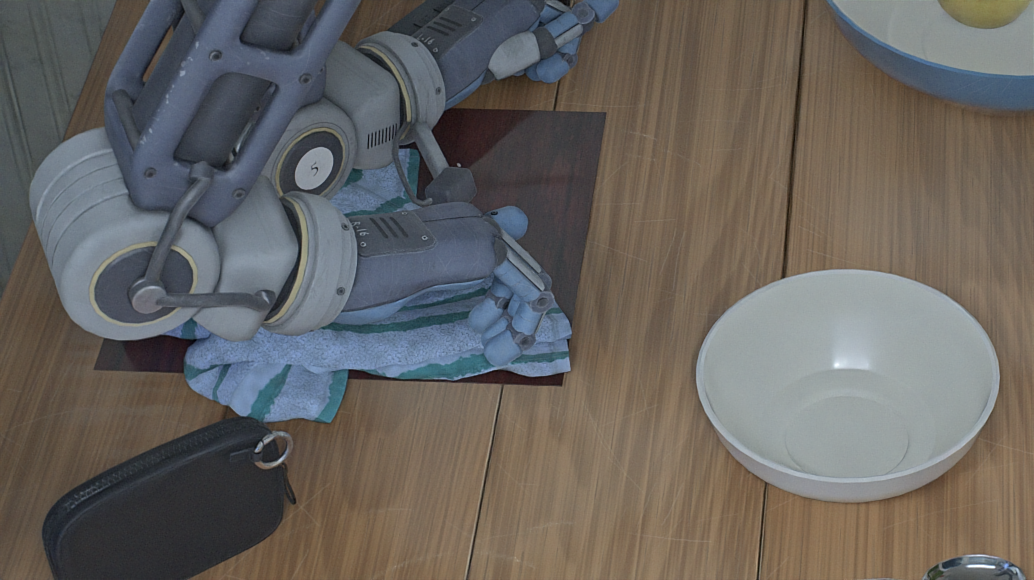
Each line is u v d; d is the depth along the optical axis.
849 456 1.596
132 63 1.209
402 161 1.798
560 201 1.771
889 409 1.622
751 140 1.815
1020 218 1.752
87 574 1.492
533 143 1.815
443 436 1.623
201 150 1.193
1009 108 1.753
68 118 2.233
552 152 1.807
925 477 1.522
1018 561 1.540
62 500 1.474
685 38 1.897
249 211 1.256
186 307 1.230
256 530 1.551
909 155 1.800
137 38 1.201
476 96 1.856
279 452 1.617
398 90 1.576
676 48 1.889
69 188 1.213
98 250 1.190
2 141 2.254
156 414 1.642
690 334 1.681
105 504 1.473
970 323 1.597
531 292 1.336
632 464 1.602
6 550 1.565
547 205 1.769
